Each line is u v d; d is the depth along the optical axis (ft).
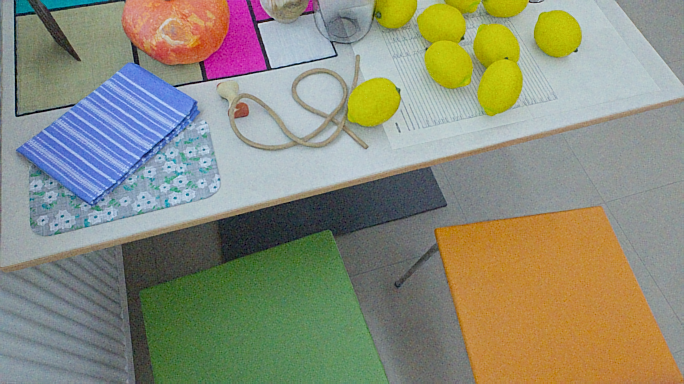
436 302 4.665
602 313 3.159
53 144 2.415
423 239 4.974
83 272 3.312
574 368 2.981
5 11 2.865
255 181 2.432
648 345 3.079
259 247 4.756
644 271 4.961
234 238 4.785
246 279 3.115
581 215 3.498
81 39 2.796
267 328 2.976
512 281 3.224
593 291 3.227
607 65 2.969
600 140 5.728
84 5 2.925
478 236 3.366
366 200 5.082
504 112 2.744
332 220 4.946
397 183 5.205
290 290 3.098
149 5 2.512
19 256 2.175
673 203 5.373
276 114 2.608
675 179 5.528
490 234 3.379
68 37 2.797
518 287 3.206
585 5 3.218
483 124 2.694
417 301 4.658
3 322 2.266
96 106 2.535
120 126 2.483
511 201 5.256
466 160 5.474
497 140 2.649
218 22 2.618
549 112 2.765
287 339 2.952
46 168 2.338
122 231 2.260
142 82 2.612
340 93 2.737
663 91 2.896
